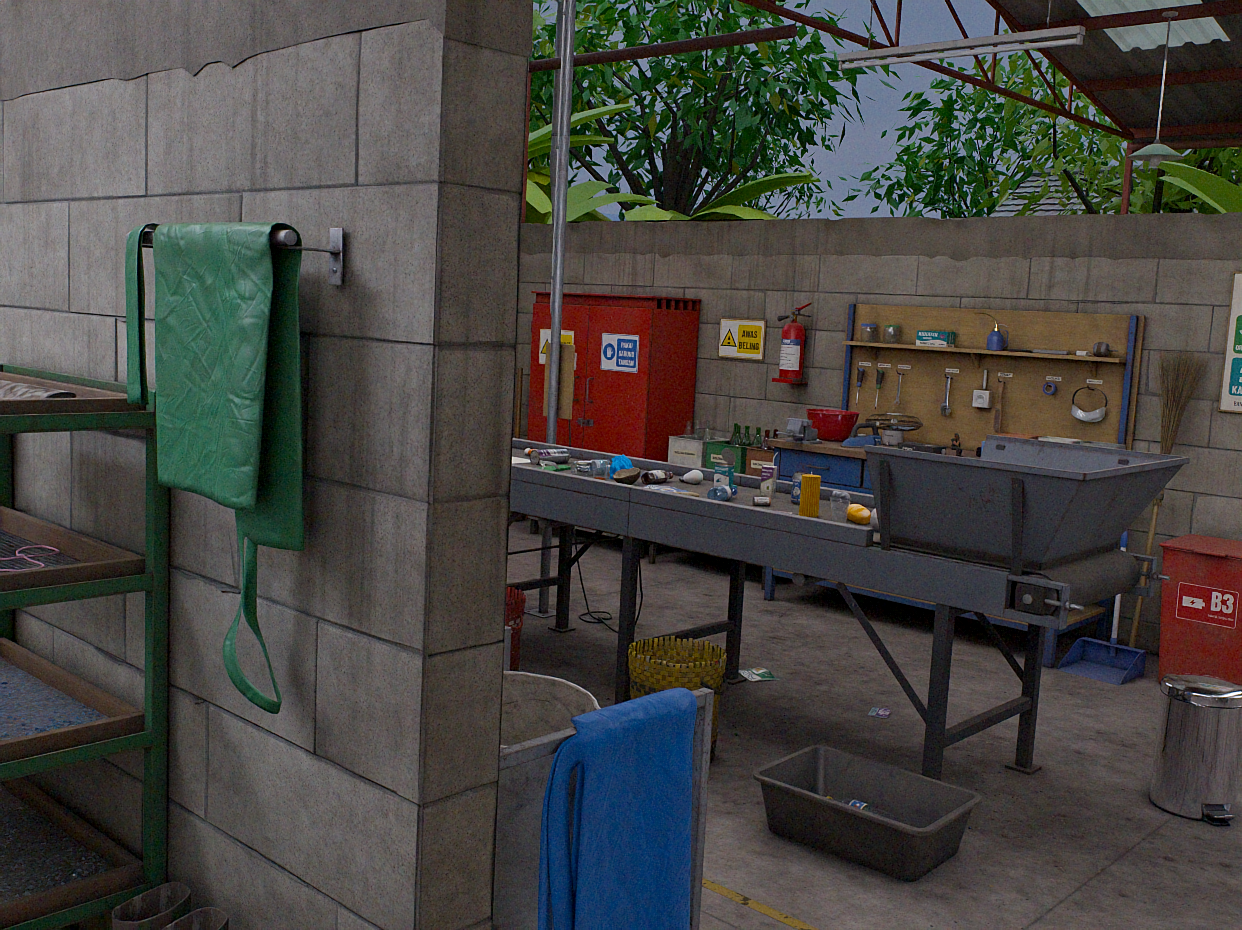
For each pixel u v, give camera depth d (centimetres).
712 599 647.2
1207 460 560.6
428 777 171.9
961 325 635.8
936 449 598.5
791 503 454.1
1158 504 559.0
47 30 238.0
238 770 204.1
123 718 216.4
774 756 420.5
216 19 196.0
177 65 205.0
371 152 170.8
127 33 215.8
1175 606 523.1
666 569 716.6
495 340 171.2
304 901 192.6
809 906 314.4
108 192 224.5
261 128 189.2
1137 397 580.0
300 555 188.0
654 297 720.5
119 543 229.4
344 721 182.4
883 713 471.4
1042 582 342.7
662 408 739.2
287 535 178.5
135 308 193.3
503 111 167.5
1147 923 314.6
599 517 456.9
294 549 178.5
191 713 213.9
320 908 189.6
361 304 174.4
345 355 177.6
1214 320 555.2
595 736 206.6
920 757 426.8
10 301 256.4
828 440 648.0
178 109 205.8
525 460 539.4
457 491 169.5
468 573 172.8
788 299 710.3
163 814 220.2
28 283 249.9
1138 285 577.1
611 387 745.8
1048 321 604.6
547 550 593.8
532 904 213.5
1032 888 331.0
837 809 340.4
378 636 175.6
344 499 179.4
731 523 415.3
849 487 613.8
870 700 488.2
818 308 696.9
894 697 493.8
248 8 189.3
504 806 211.4
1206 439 560.3
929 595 366.6
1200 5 838.1
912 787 362.3
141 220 216.4
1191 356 558.7
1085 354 585.3
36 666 246.8
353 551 178.6
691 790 228.3
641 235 783.4
